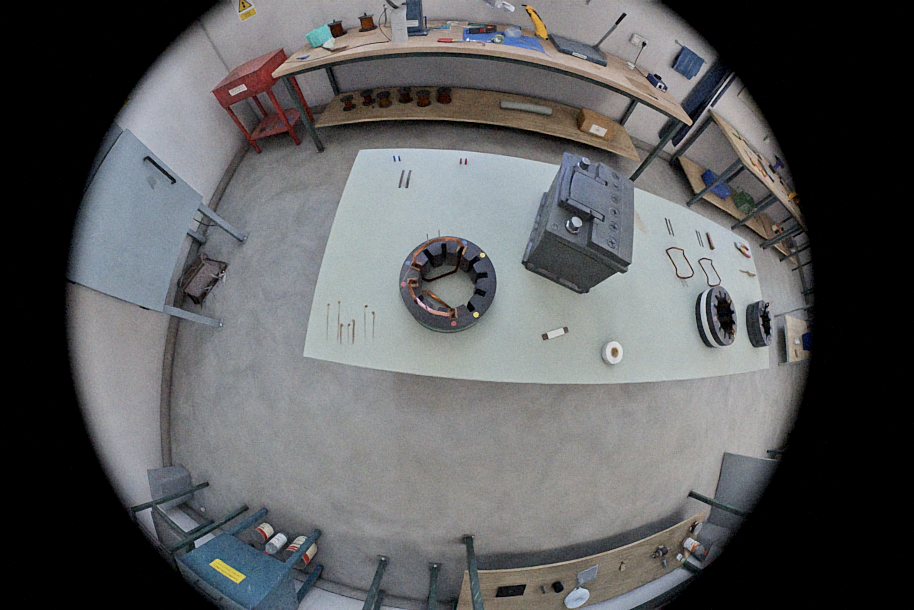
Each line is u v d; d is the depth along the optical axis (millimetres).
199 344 1415
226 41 877
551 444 1244
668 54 782
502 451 1246
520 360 523
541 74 1471
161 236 813
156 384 1168
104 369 663
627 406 1273
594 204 405
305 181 1746
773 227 1448
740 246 587
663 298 551
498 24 1094
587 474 1177
